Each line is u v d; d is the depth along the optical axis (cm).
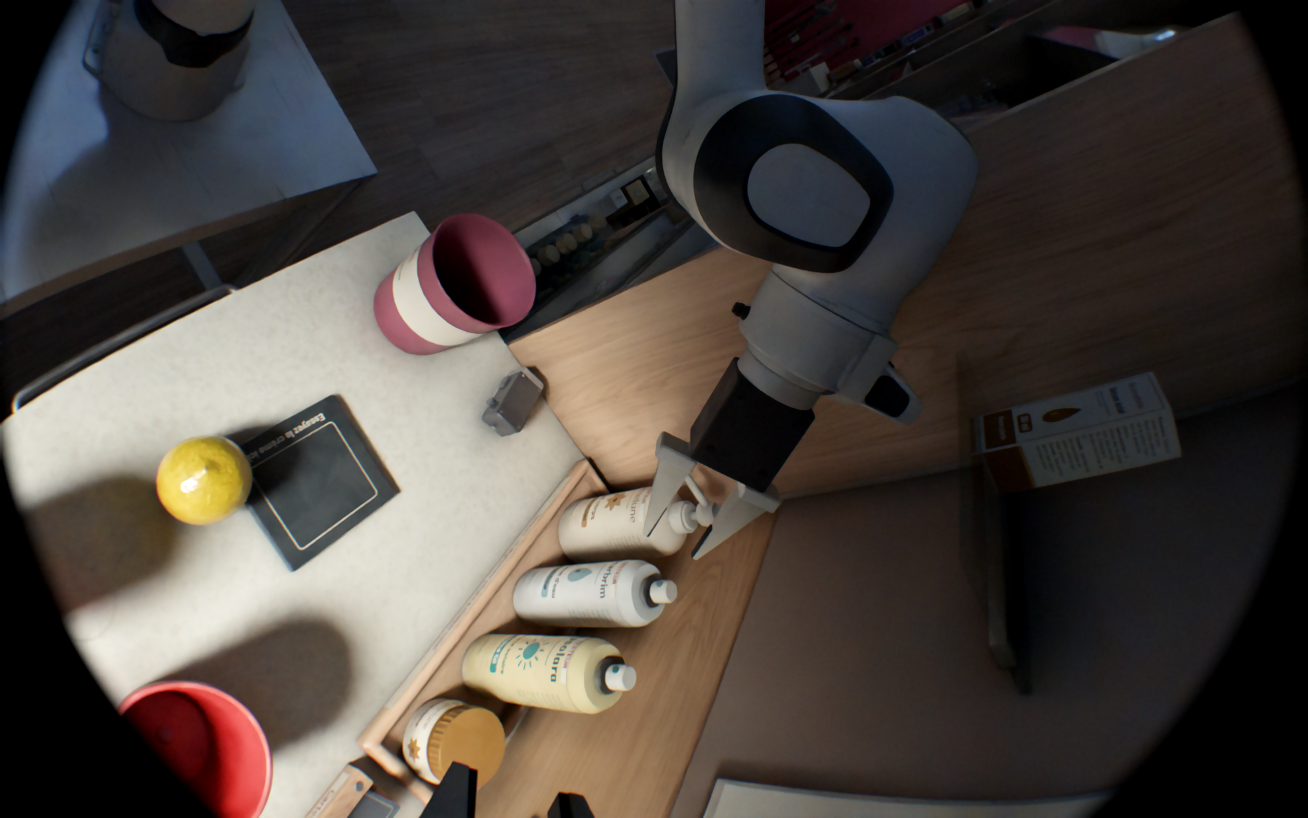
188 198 57.8
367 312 56.3
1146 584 32.4
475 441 61.2
